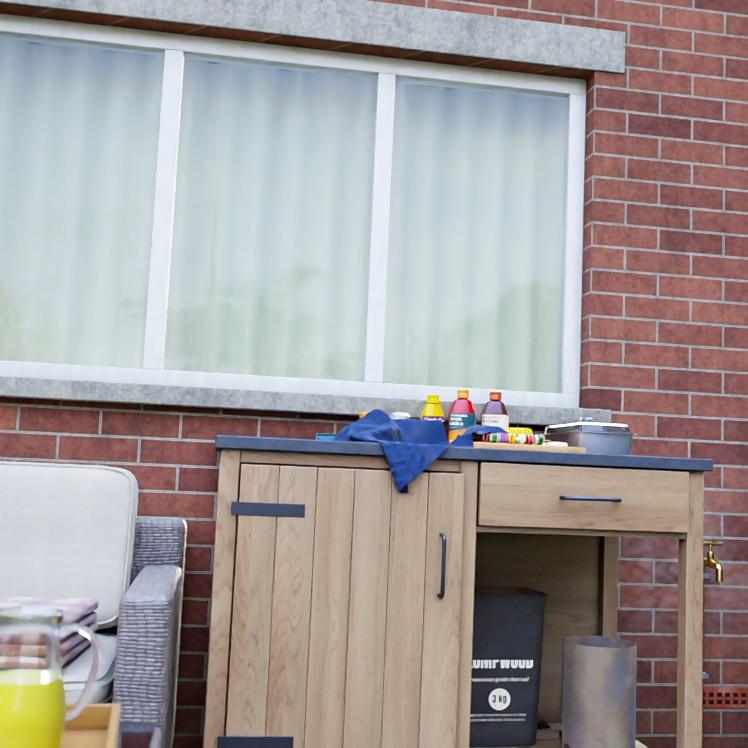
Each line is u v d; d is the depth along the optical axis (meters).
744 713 2.950
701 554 2.372
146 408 2.748
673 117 3.106
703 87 3.134
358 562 2.217
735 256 3.094
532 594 2.696
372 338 2.946
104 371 2.807
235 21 2.894
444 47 2.995
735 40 3.170
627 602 2.923
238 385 2.866
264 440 2.205
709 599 2.967
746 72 3.165
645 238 3.049
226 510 2.196
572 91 3.133
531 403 3.008
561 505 2.309
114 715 1.314
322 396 2.788
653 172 3.076
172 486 2.738
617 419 2.975
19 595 2.369
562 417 2.900
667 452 2.991
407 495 2.251
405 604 2.225
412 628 2.223
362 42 2.954
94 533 2.440
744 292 3.087
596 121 3.061
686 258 3.065
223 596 2.176
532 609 2.578
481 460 2.287
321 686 2.177
